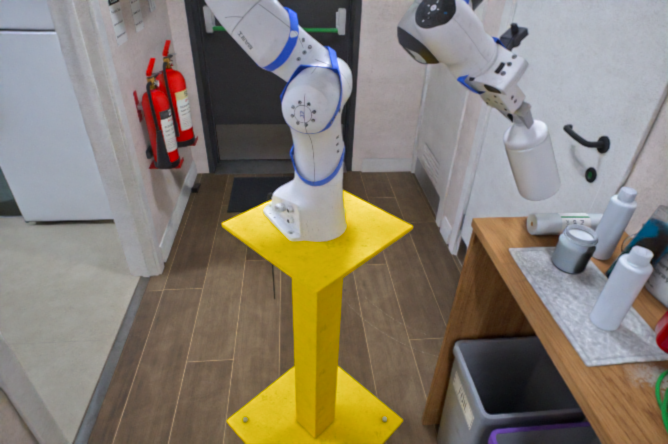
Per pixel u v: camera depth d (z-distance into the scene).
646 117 1.063
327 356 1.308
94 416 1.561
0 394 1.001
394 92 2.887
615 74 1.185
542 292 0.856
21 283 2.111
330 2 2.694
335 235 1.022
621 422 0.636
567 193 1.410
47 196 2.388
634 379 0.699
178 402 1.624
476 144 2.059
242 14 0.776
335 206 0.993
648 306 0.839
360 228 1.063
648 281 0.871
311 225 0.995
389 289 2.172
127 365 1.749
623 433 0.622
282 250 0.981
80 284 2.121
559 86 1.437
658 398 0.664
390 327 1.966
